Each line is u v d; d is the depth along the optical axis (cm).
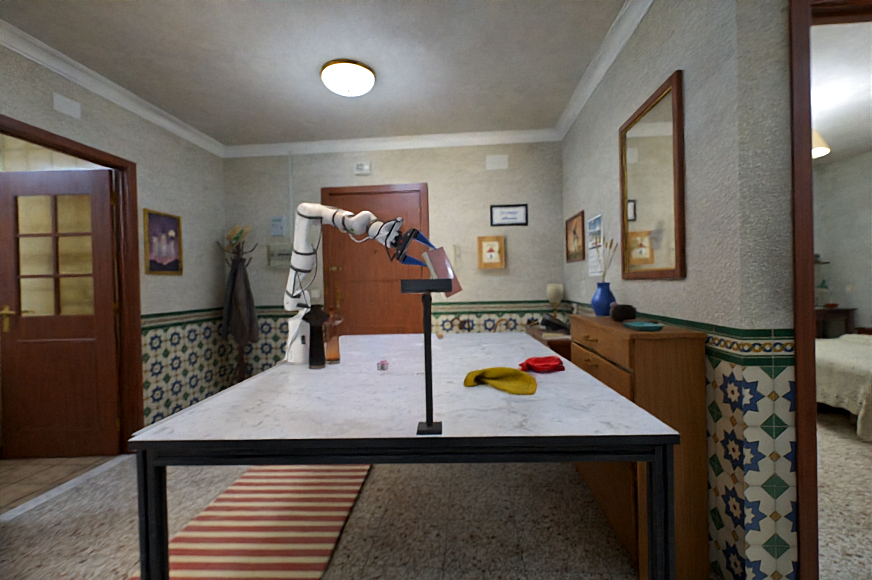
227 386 388.0
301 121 327.3
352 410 112.2
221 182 386.1
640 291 205.3
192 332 340.6
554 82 273.1
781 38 128.2
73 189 275.5
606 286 220.4
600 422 98.0
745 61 129.1
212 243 370.2
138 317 283.6
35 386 277.0
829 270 498.2
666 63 173.9
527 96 292.8
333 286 381.7
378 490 222.9
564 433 91.5
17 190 275.8
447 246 372.3
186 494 223.6
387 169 375.9
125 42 217.7
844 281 478.7
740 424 131.9
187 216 337.8
